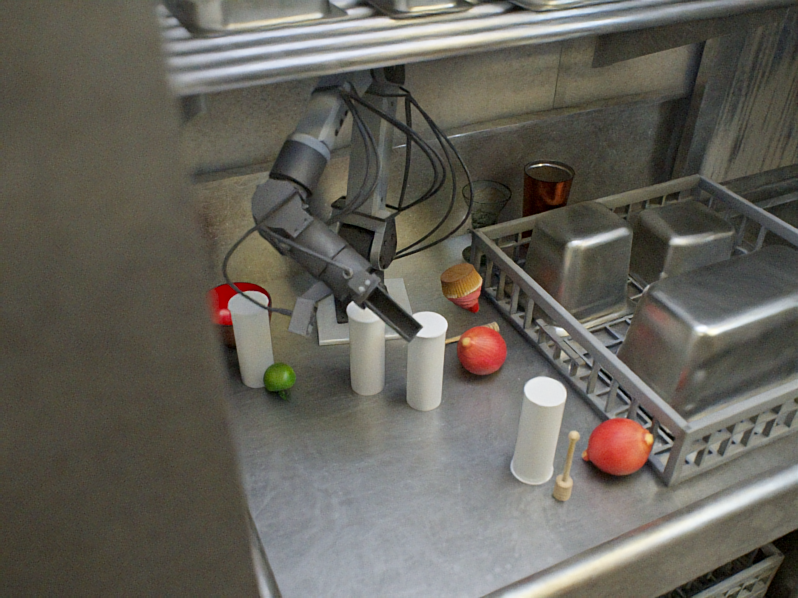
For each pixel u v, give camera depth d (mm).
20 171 241
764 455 969
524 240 1281
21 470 307
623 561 782
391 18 817
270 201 852
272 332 1160
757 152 1563
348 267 857
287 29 777
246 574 411
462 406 1035
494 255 1177
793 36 1417
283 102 1122
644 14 848
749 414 910
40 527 328
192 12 777
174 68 699
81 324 281
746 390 1018
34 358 281
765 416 948
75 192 253
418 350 963
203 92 682
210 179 1114
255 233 1205
